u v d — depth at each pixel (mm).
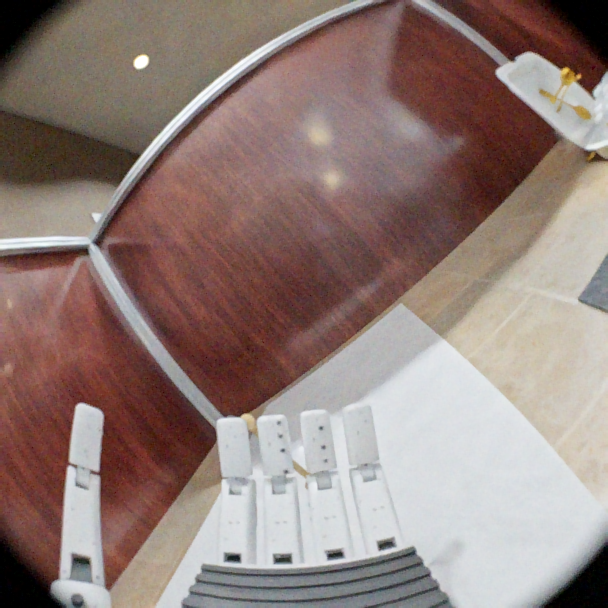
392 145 549
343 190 583
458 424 172
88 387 441
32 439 241
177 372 692
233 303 660
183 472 500
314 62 531
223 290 659
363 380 384
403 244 583
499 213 490
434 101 508
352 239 598
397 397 277
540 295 197
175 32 886
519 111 457
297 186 596
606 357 84
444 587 59
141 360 641
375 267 600
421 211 565
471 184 533
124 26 603
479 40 401
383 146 553
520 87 263
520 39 285
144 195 653
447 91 494
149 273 684
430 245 574
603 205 153
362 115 545
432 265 580
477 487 109
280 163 592
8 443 187
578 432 74
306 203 600
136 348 652
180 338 699
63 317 478
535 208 337
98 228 660
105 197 1022
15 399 251
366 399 327
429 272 584
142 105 1301
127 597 128
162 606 110
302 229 610
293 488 102
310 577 52
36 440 248
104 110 1070
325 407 397
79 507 51
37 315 402
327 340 641
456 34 432
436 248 573
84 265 638
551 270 203
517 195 467
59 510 194
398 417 244
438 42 456
